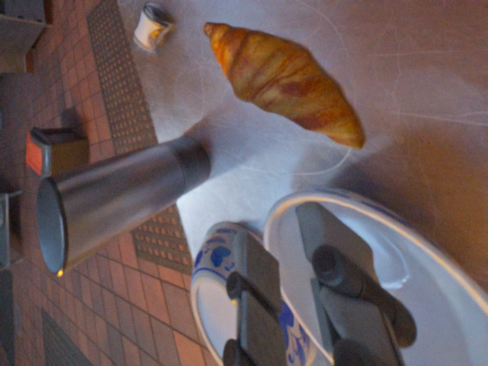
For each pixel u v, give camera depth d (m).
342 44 0.175
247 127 0.225
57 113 2.315
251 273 0.107
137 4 0.373
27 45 2.787
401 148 0.149
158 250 1.156
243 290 0.105
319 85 0.169
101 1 1.779
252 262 0.111
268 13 0.217
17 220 3.151
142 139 1.306
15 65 2.937
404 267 0.141
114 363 1.364
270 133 0.209
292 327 0.163
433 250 0.105
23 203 2.990
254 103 0.206
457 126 0.133
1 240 2.930
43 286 2.280
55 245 0.141
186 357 0.995
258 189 0.213
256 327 0.095
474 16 0.131
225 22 0.251
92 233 0.145
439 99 0.139
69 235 0.135
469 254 0.127
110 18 1.661
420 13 0.147
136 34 0.324
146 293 1.203
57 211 0.142
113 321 1.397
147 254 1.212
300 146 0.191
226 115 0.242
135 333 1.246
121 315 1.344
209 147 0.255
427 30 0.144
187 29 0.290
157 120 0.320
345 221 0.163
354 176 0.165
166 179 0.201
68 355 1.789
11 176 3.577
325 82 0.169
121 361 1.316
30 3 2.439
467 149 0.130
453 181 0.133
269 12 0.217
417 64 0.146
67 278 1.898
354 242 0.082
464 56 0.133
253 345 0.091
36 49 3.028
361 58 0.166
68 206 0.143
